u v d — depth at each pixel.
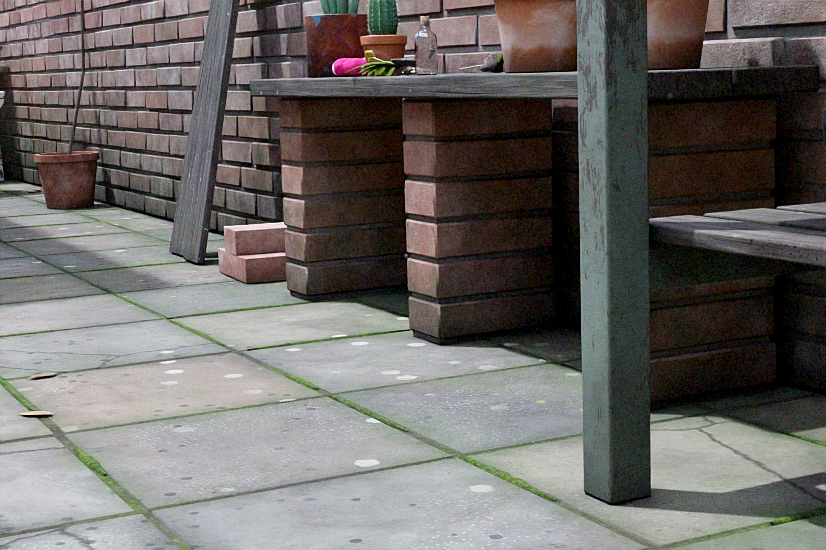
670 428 1.847
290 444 1.830
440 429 1.880
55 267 3.637
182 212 3.775
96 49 5.316
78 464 1.770
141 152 4.917
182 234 3.750
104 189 5.384
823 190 1.972
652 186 1.898
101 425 1.964
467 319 2.458
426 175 2.424
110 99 5.177
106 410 2.052
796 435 1.788
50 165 5.187
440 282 2.428
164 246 3.993
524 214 2.497
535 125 2.476
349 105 2.948
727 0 2.114
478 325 2.470
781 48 2.014
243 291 3.126
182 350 2.476
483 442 1.808
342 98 2.940
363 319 2.729
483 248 2.461
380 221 3.013
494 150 2.445
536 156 2.485
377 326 2.650
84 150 5.603
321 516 1.529
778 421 1.865
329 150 2.937
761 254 1.370
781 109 2.022
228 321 2.755
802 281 2.019
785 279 2.052
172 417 2.001
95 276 3.442
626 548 1.398
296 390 2.141
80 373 2.315
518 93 2.059
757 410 1.926
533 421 1.906
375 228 3.012
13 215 5.054
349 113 2.950
